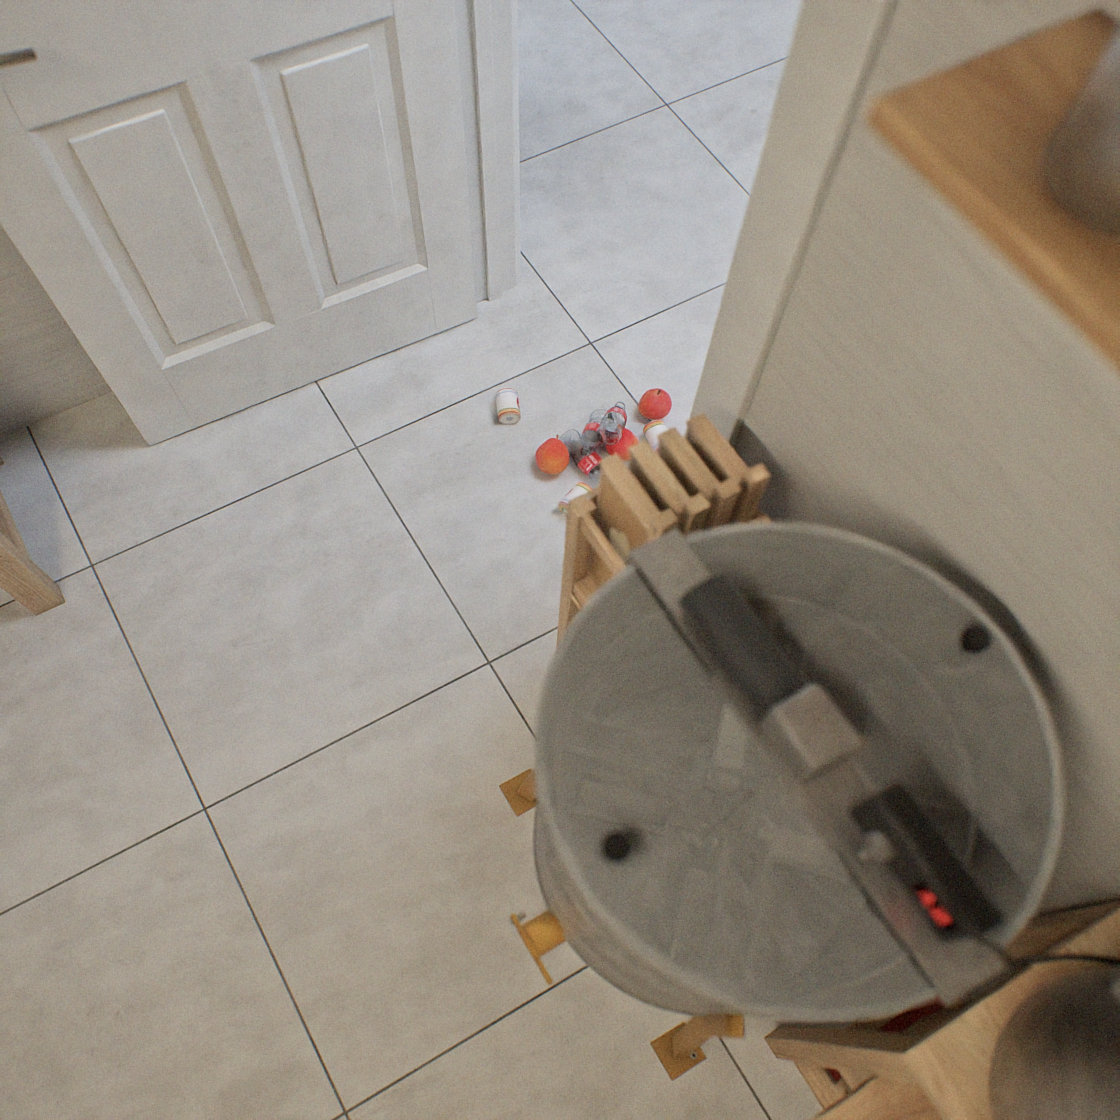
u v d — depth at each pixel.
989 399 1.023
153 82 1.545
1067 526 1.013
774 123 1.082
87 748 1.980
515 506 2.227
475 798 1.952
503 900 1.873
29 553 2.156
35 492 2.219
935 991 0.900
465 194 2.064
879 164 0.999
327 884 1.879
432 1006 1.794
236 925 1.846
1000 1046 1.102
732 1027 1.282
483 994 1.804
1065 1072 0.953
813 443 1.367
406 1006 1.794
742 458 1.576
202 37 1.521
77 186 1.646
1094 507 0.968
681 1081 1.751
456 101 1.851
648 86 2.799
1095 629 1.050
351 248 2.049
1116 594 0.999
